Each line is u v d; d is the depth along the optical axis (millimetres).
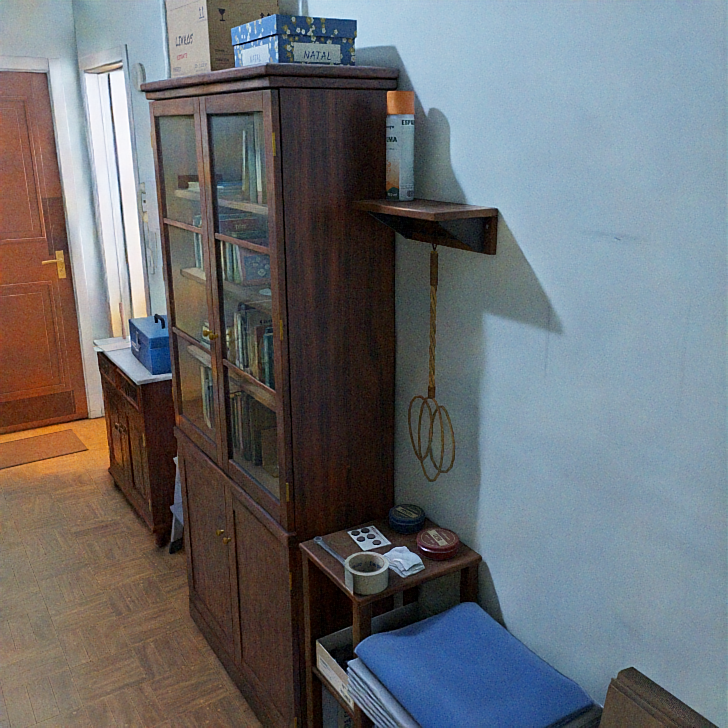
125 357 3525
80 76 4466
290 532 2024
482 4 1592
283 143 1748
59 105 4480
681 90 1239
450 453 1935
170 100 2264
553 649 1718
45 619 2972
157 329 3353
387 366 2055
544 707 1509
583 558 1591
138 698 2557
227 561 2487
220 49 2139
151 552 3428
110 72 4247
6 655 2775
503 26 1551
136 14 3477
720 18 1168
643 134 1311
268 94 1715
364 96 1827
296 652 2130
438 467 1990
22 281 4613
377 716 1607
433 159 1808
